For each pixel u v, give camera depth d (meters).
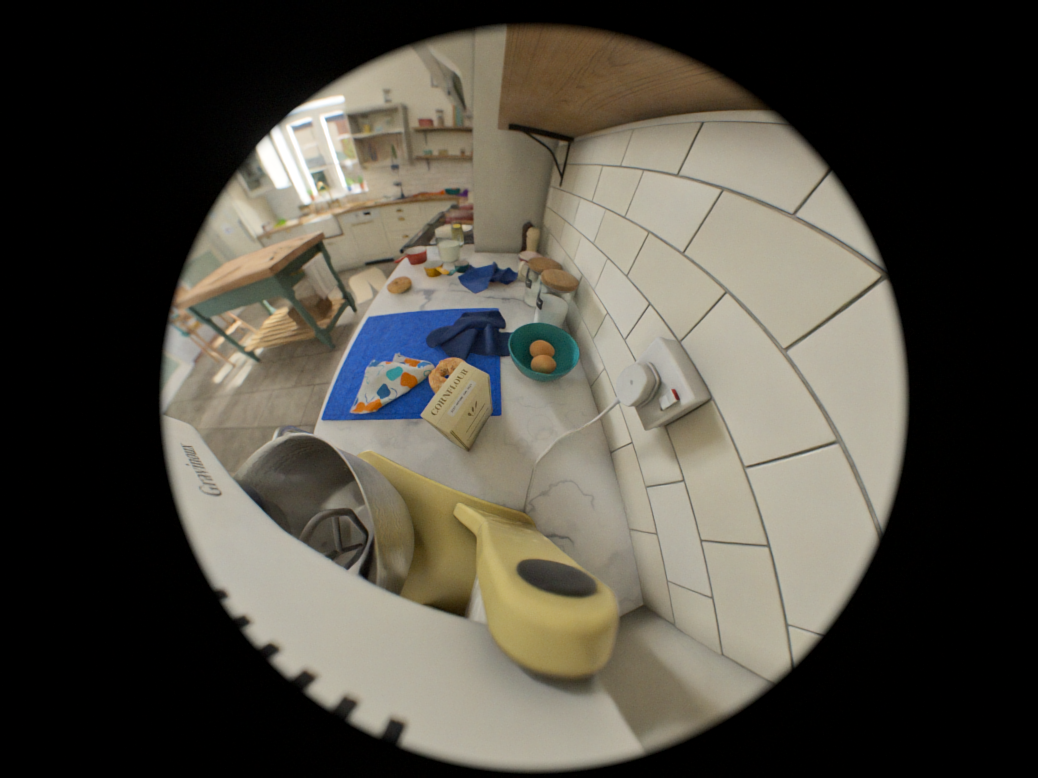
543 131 0.271
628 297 0.259
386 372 0.331
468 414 0.229
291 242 0.772
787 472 0.080
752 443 0.110
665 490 0.210
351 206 1.381
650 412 0.204
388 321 0.428
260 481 0.095
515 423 0.353
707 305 0.142
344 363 0.344
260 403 0.920
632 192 0.190
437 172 1.645
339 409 0.292
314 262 0.873
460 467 0.297
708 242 0.121
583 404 0.398
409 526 0.158
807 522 0.060
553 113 0.172
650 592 0.202
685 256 0.153
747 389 0.115
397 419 0.315
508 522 0.204
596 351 0.376
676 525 0.184
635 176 0.174
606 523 0.285
